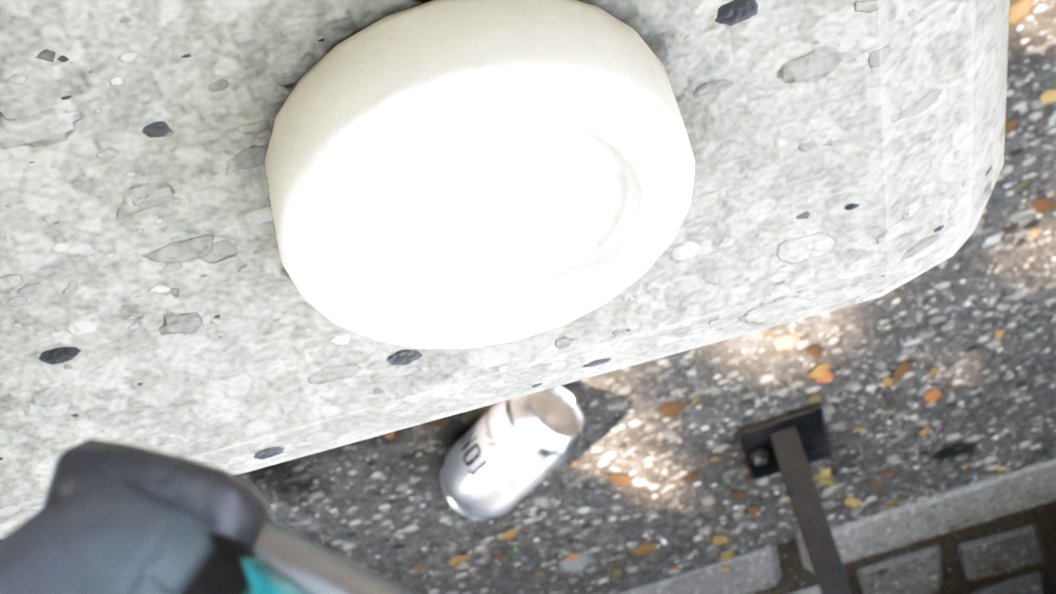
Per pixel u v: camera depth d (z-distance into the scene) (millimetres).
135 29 161
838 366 1610
